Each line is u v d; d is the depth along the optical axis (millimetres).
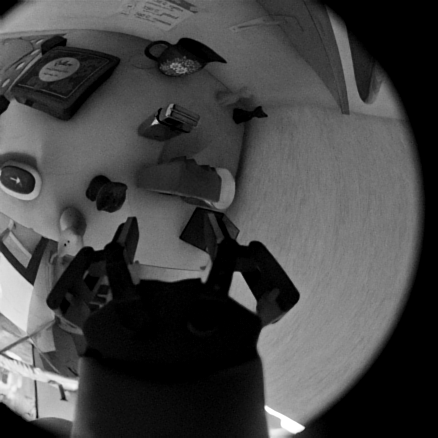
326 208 183
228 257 85
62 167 206
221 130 370
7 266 155
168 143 301
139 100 253
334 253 134
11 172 127
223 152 382
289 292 51
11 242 593
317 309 110
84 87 143
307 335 85
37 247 381
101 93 210
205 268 407
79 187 229
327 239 165
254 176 383
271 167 341
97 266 93
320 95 114
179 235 345
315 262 178
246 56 189
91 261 89
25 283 192
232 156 402
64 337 724
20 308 152
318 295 131
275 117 338
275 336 165
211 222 121
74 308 58
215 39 164
